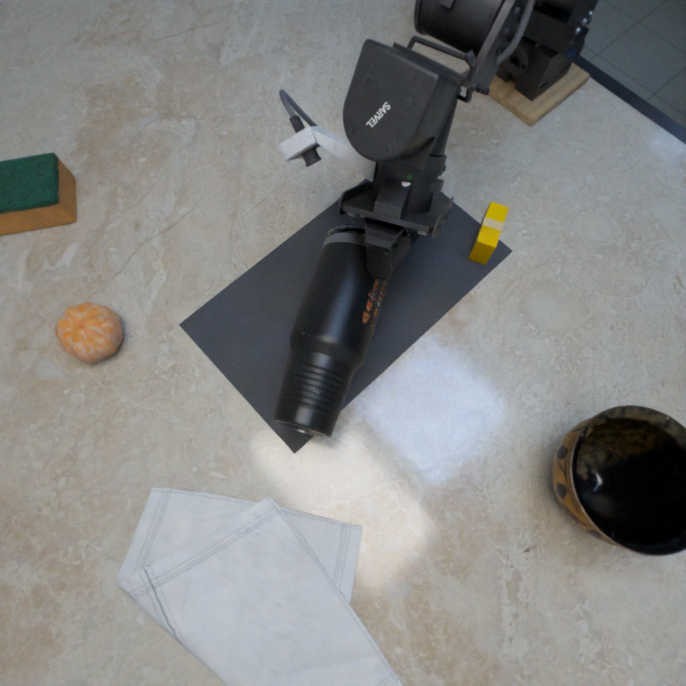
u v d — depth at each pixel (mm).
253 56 662
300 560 442
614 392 506
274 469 474
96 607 429
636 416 395
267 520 453
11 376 501
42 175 533
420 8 319
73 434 482
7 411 489
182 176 591
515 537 455
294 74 651
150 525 452
